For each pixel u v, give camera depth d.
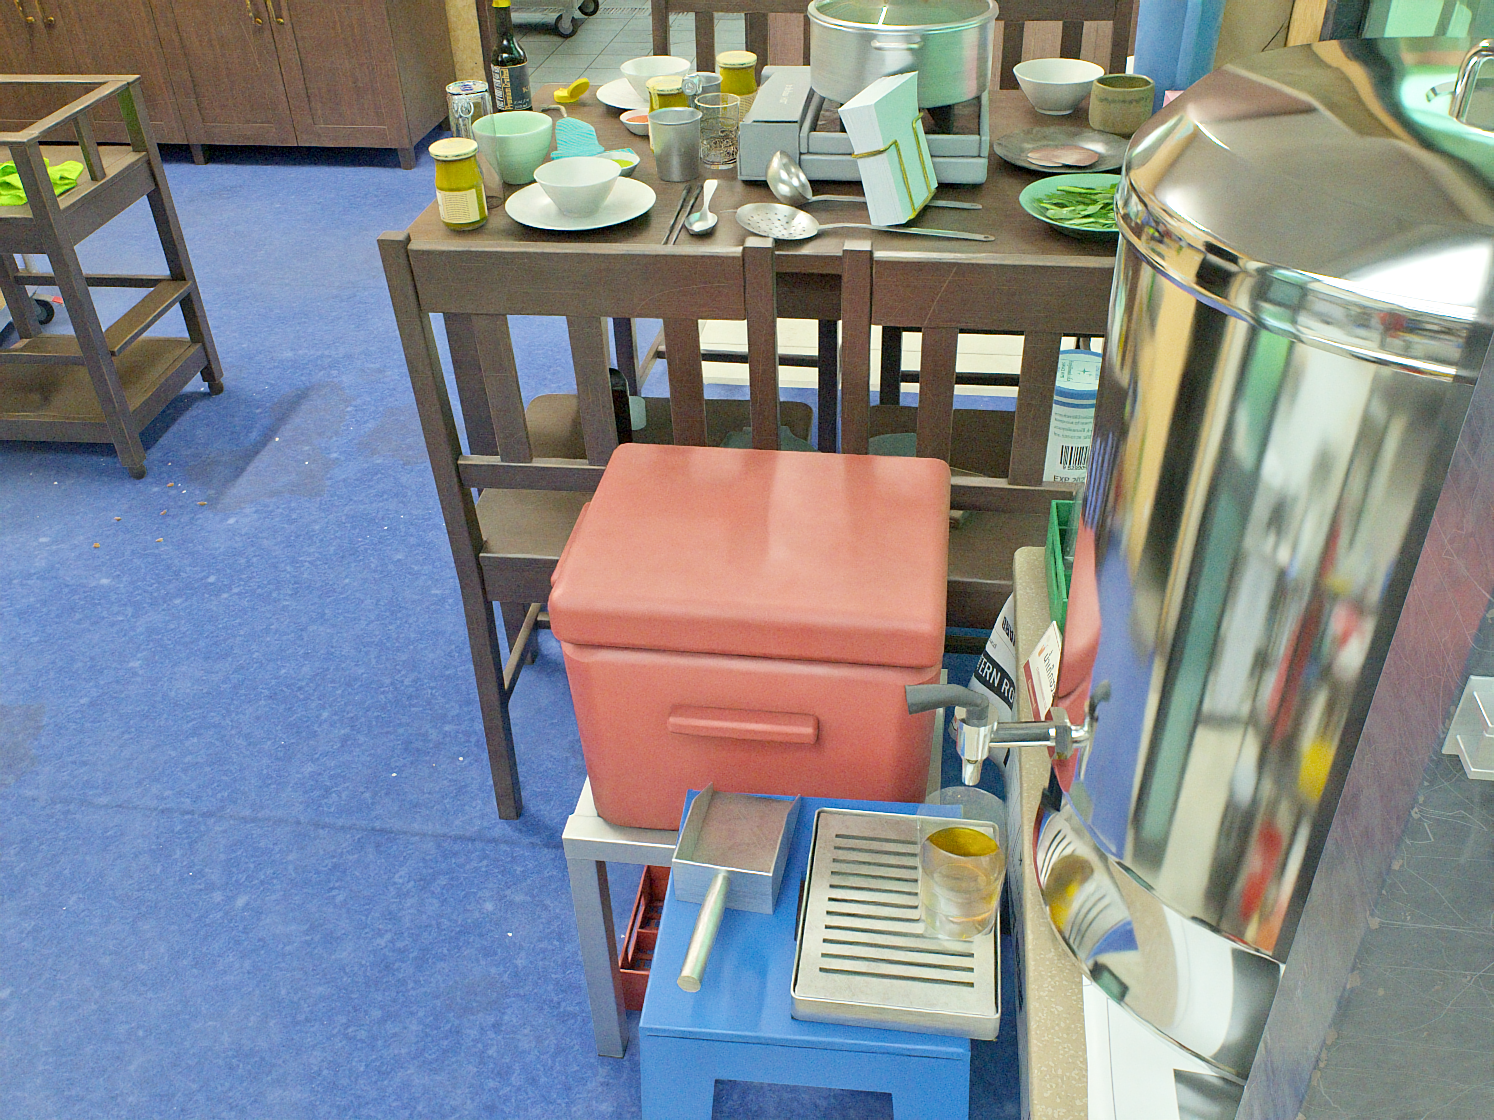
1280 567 0.680
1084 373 1.625
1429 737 0.426
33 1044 1.589
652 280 1.349
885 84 1.665
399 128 4.081
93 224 2.474
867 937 1.045
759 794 1.214
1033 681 1.218
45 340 2.909
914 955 1.029
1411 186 0.604
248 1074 1.548
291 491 2.615
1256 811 0.765
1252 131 0.675
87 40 4.068
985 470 1.763
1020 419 1.407
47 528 2.527
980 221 1.696
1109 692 0.836
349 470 2.675
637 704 1.231
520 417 1.490
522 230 1.712
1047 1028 0.930
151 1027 1.604
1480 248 0.567
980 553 1.606
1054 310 1.312
